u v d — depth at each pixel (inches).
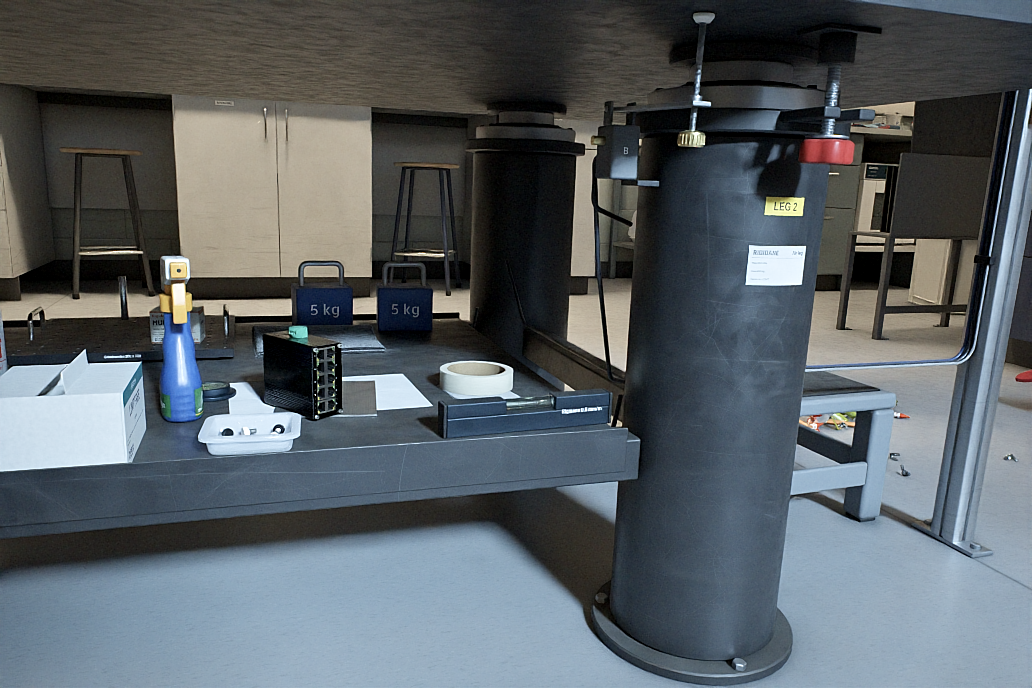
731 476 32.89
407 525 48.78
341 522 48.86
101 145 143.81
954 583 43.95
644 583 35.40
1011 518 53.22
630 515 35.78
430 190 164.40
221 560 43.54
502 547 46.30
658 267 32.75
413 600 40.13
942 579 44.36
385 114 157.10
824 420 71.73
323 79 47.38
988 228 44.90
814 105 30.42
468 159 162.96
